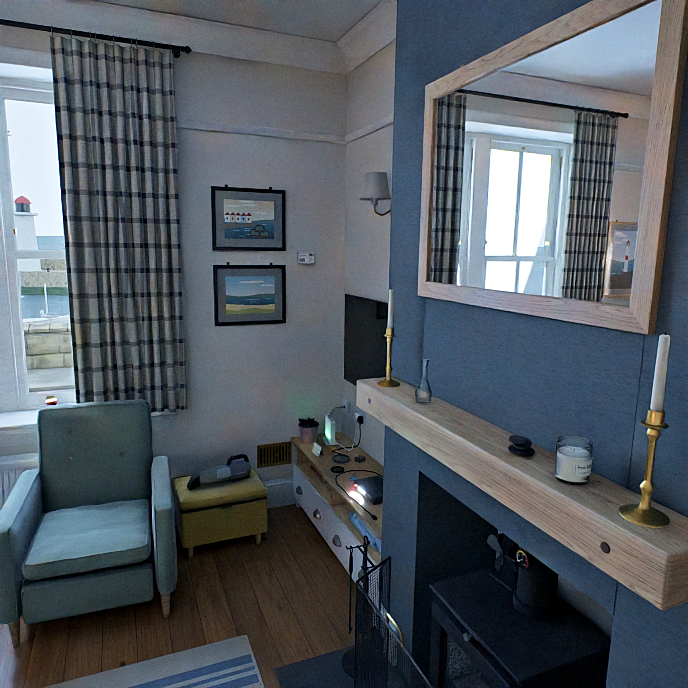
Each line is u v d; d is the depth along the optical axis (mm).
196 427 3492
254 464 3690
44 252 3248
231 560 3133
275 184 3432
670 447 1116
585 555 1119
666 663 1151
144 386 3254
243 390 3573
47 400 3190
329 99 3476
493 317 1622
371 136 3215
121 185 2986
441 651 1879
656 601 972
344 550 2926
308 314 3662
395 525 2299
